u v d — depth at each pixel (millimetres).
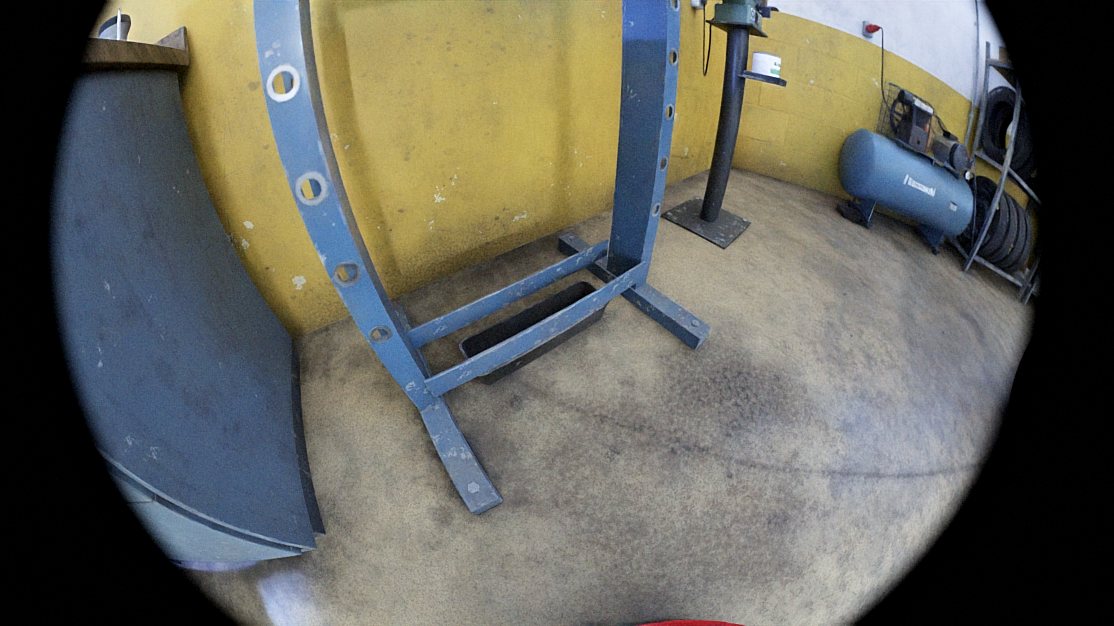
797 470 338
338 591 161
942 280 608
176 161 245
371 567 233
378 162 677
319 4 401
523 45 758
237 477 165
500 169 913
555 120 950
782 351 613
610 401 579
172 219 228
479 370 536
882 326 565
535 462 467
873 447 281
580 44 861
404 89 633
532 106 875
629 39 532
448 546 307
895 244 953
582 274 959
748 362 610
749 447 424
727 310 774
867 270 821
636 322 773
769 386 537
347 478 385
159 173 193
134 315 103
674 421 517
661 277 926
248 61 356
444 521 350
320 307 718
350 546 258
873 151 931
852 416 380
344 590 169
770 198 1442
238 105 384
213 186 404
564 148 1026
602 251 850
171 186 229
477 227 958
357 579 201
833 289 772
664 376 619
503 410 569
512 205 1004
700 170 1762
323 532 259
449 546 307
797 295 781
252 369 364
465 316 643
